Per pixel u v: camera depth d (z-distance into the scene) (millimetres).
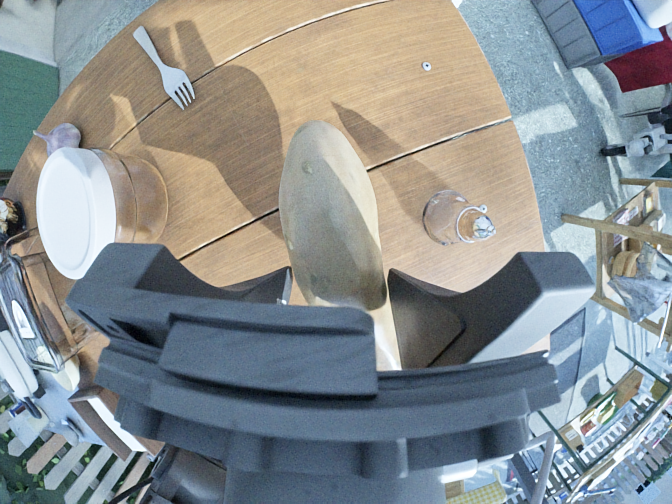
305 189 122
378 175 216
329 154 124
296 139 132
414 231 226
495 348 51
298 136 132
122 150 208
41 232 120
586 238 1112
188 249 231
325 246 124
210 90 198
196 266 235
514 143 206
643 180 816
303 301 241
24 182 210
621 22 394
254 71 195
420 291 94
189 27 180
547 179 1047
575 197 1061
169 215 224
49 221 120
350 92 200
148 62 187
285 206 130
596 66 860
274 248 230
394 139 209
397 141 209
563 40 790
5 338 240
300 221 125
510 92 958
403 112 203
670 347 399
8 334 254
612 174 1017
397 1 176
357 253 125
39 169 207
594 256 1136
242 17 180
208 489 139
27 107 660
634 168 994
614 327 1270
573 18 632
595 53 645
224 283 238
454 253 230
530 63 910
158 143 208
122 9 807
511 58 913
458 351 63
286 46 189
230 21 181
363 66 194
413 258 231
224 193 219
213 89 198
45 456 405
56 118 192
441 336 73
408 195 219
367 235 132
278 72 195
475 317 56
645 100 857
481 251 229
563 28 735
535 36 864
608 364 1365
